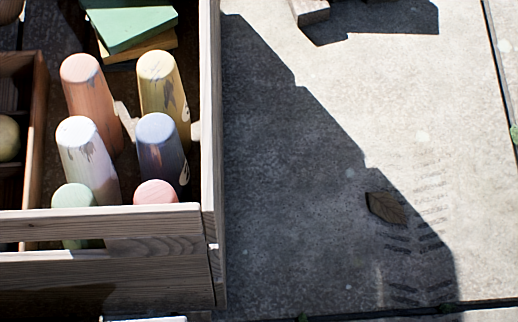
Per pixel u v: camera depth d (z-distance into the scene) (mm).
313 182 1312
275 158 1330
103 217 967
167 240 1017
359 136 1343
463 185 1304
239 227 1284
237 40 1422
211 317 1216
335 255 1262
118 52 1298
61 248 1224
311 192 1305
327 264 1257
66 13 1394
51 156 1286
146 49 1310
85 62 1135
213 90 1067
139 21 1294
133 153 1285
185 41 1366
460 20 1428
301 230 1280
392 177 1312
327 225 1282
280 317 1228
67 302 1152
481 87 1374
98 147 1105
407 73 1388
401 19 1432
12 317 1190
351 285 1243
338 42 1416
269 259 1262
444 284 1236
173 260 1060
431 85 1378
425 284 1241
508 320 1217
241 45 1418
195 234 1010
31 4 1403
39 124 1264
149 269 1079
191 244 1027
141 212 966
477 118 1351
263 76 1392
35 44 1370
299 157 1330
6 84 1330
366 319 1223
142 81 1131
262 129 1352
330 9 1444
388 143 1336
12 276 1082
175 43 1321
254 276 1252
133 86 1334
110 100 1184
